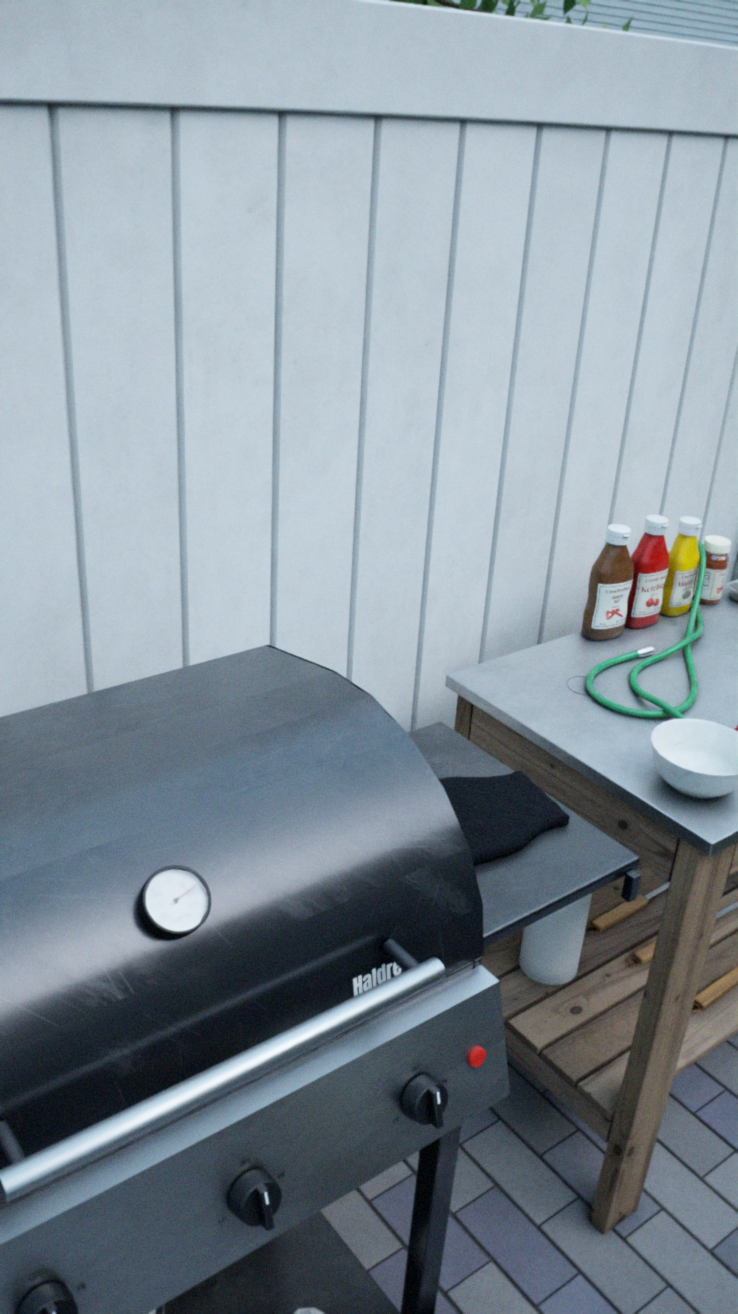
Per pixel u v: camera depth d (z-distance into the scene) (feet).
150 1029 3.180
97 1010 3.097
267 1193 3.279
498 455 6.253
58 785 3.506
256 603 5.630
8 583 4.754
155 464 4.956
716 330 6.989
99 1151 2.857
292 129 4.691
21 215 4.164
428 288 5.478
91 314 4.493
